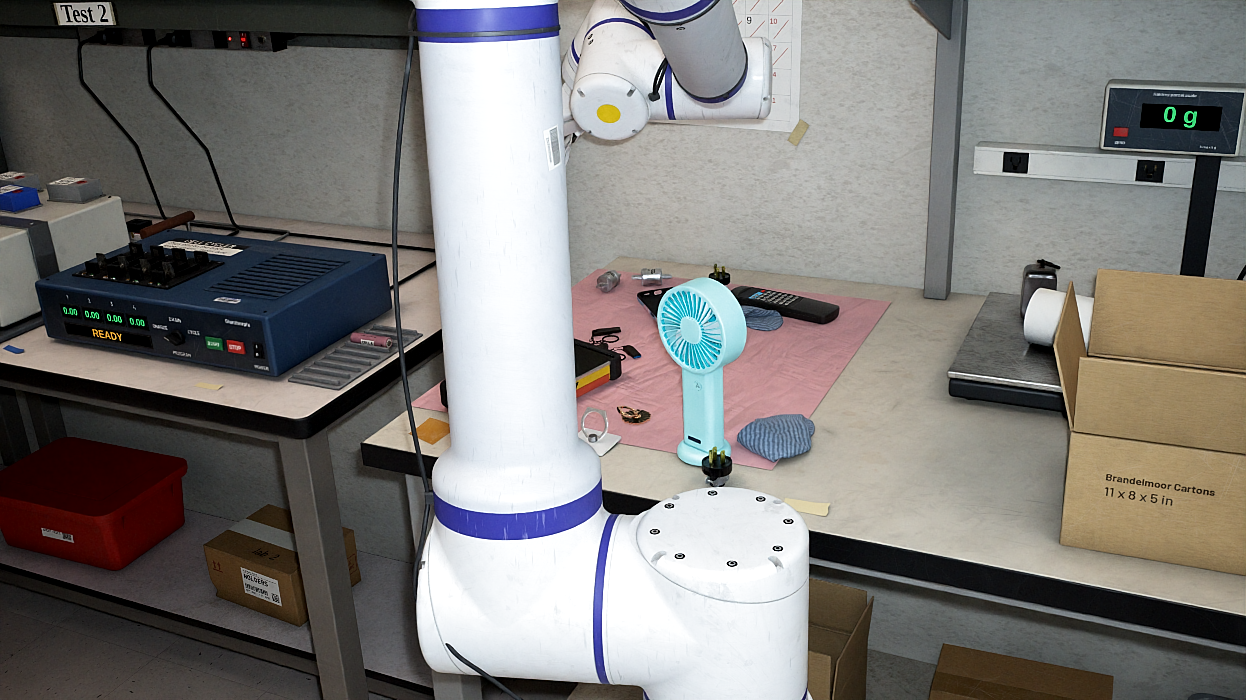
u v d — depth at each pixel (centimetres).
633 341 180.3
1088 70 174.0
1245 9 162.9
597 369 163.5
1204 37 166.2
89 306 184.0
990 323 168.6
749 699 108.7
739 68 138.9
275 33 222.2
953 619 217.3
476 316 103.0
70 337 188.6
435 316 194.0
